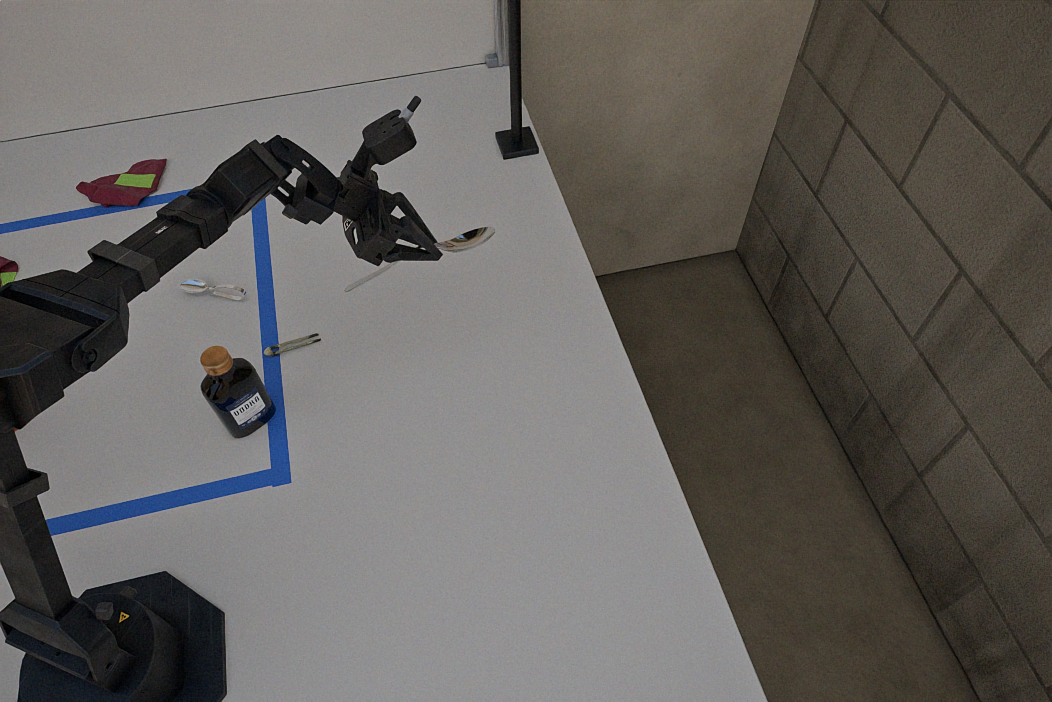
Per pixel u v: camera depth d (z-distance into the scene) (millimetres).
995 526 1282
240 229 1145
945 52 1181
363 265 1100
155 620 741
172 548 856
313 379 987
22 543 572
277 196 788
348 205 806
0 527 571
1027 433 1171
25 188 1204
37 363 499
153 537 864
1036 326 1113
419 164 1225
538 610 812
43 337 525
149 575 829
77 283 576
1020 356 1154
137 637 720
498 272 1089
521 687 767
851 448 1690
